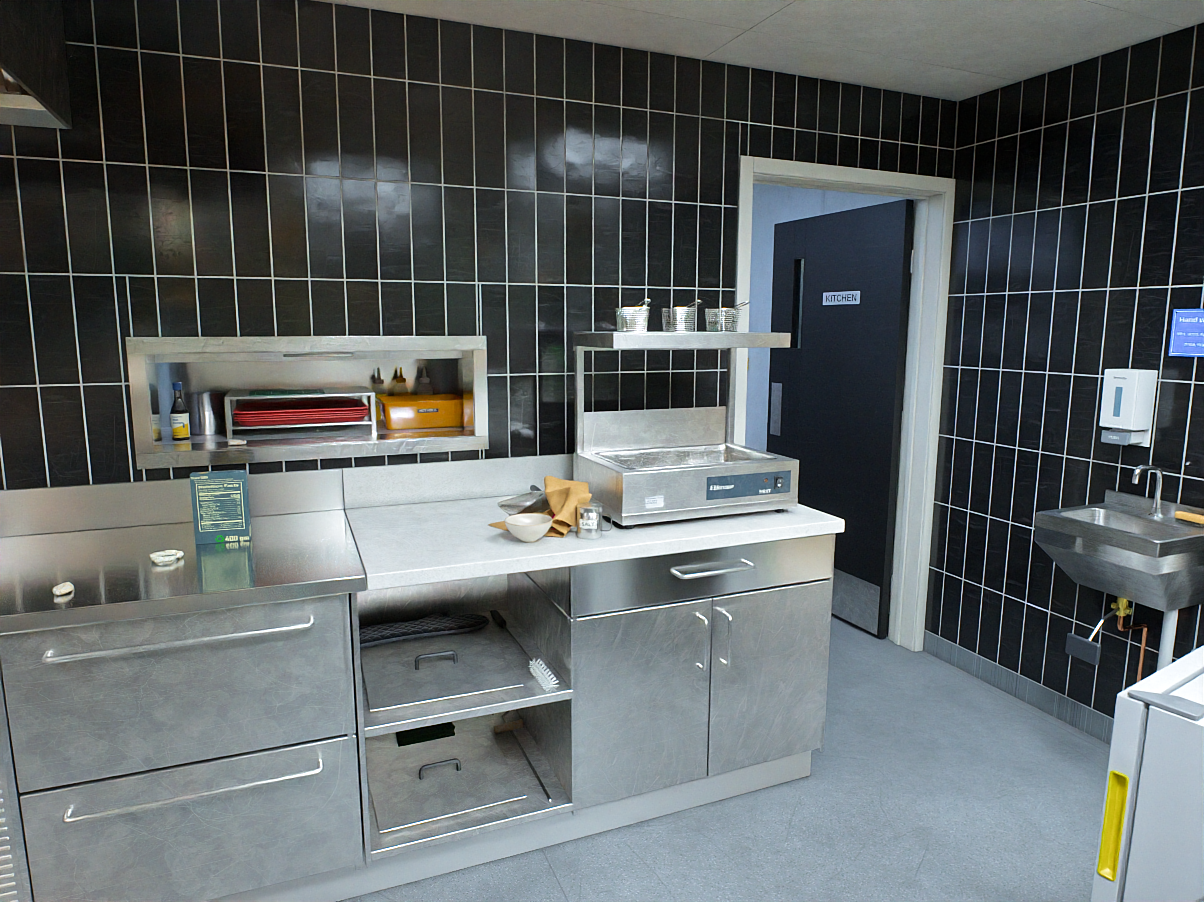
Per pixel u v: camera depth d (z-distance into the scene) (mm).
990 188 3043
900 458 3525
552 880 2047
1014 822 2286
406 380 3054
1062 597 2853
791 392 4128
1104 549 2325
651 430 2589
